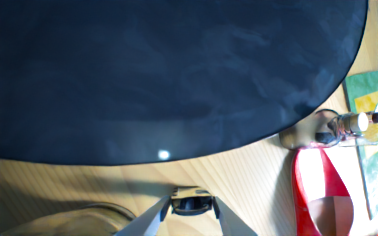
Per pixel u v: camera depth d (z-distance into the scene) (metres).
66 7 0.074
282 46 0.139
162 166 0.146
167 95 0.093
